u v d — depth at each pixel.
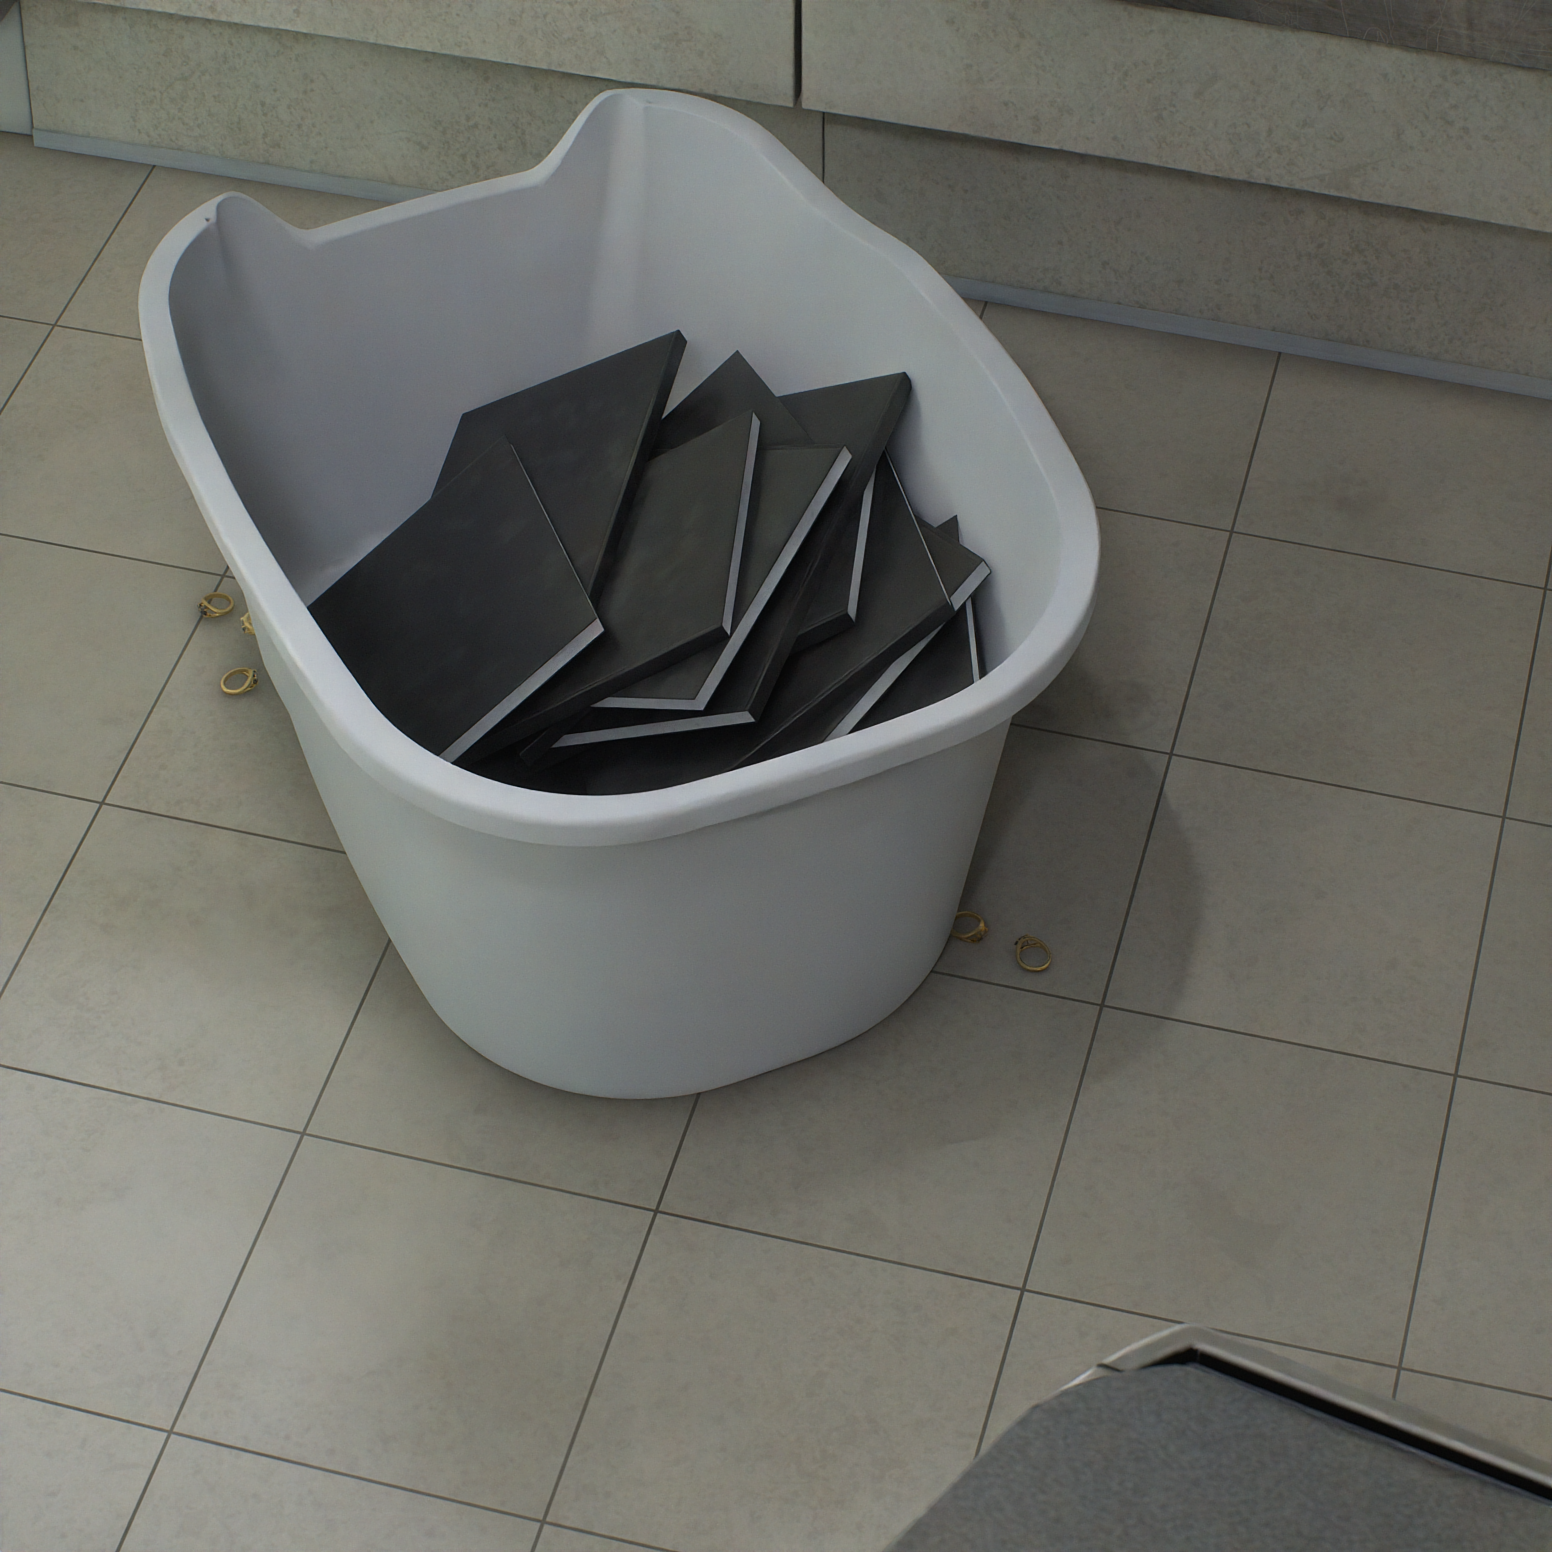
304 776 2.472
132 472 2.679
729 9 2.657
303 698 2.339
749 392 2.481
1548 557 2.613
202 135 2.905
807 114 2.764
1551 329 2.702
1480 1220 2.218
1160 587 2.593
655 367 2.505
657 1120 2.274
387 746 2.105
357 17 2.736
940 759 2.169
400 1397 2.135
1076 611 2.183
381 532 2.621
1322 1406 1.296
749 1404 2.132
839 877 2.202
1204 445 2.694
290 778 2.471
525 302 2.606
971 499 2.352
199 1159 2.253
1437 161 2.581
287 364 2.554
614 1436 2.117
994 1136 2.264
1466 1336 2.160
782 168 2.524
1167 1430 1.261
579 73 2.715
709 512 2.385
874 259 2.438
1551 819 2.441
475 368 2.609
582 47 2.703
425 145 2.860
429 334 2.589
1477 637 2.558
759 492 2.386
